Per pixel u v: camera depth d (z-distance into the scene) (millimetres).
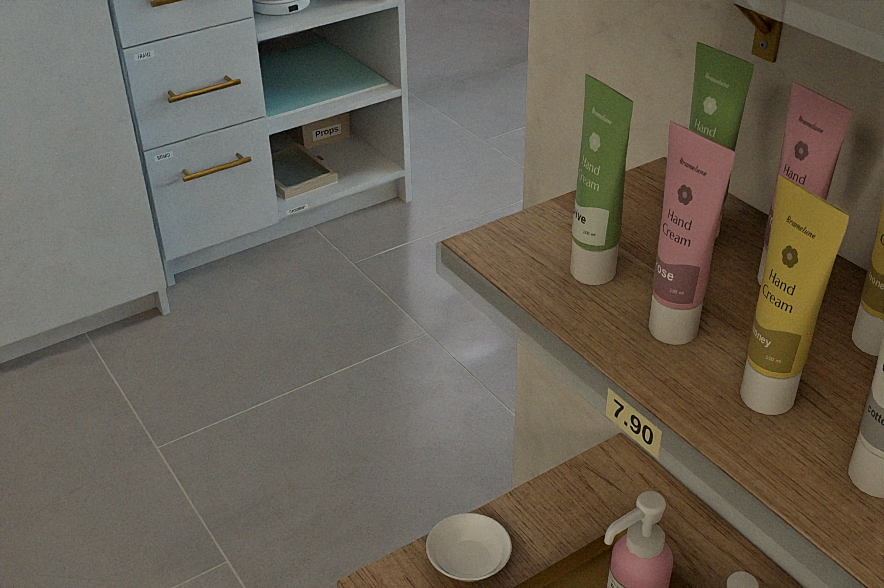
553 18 978
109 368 2163
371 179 2595
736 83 720
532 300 740
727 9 792
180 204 2287
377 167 2645
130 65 2063
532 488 1036
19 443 1983
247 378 2130
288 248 2524
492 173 2808
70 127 1951
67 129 1950
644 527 846
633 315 724
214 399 2079
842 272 762
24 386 2120
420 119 3080
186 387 2110
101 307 2185
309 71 2570
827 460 606
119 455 1954
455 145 2942
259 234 2524
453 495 1859
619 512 1008
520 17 3735
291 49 2685
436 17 3747
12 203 1960
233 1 2120
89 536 1793
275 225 2538
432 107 3147
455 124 3049
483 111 3116
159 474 1912
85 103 1944
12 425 2025
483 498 1852
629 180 877
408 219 2623
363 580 947
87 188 2033
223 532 1796
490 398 2069
